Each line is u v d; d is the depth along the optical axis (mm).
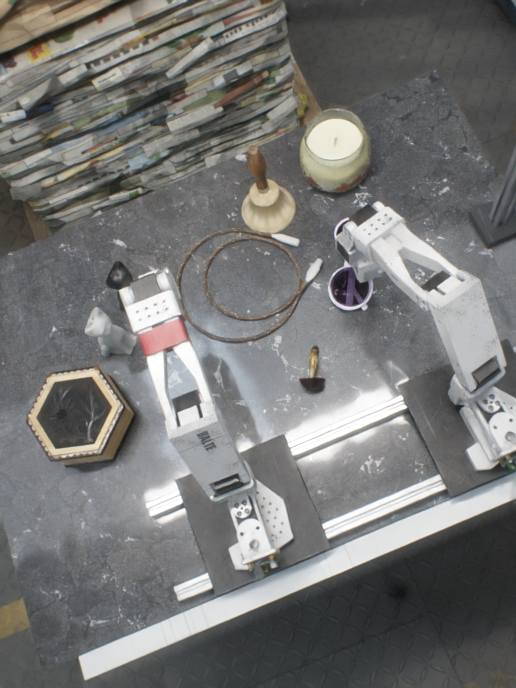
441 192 1030
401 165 1052
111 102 1199
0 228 1965
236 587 881
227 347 1005
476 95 1883
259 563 886
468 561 1546
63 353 1037
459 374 780
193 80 1222
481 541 1555
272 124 1408
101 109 1201
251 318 1007
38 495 979
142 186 1442
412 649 1510
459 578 1539
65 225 1467
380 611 1541
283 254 1035
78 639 915
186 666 1562
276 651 1546
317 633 1545
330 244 1030
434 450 897
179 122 1296
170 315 724
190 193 1087
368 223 797
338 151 997
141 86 1194
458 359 751
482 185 1024
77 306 1057
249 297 1023
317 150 1003
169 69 1181
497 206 956
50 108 1147
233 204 1071
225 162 1095
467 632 1505
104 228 1090
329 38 2001
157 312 728
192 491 924
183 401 718
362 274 884
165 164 1405
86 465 982
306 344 990
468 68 1910
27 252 1096
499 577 1528
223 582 885
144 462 972
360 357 974
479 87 1888
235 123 1365
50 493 977
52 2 993
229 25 1142
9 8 960
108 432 930
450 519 898
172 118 1288
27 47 1065
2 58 1066
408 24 1978
